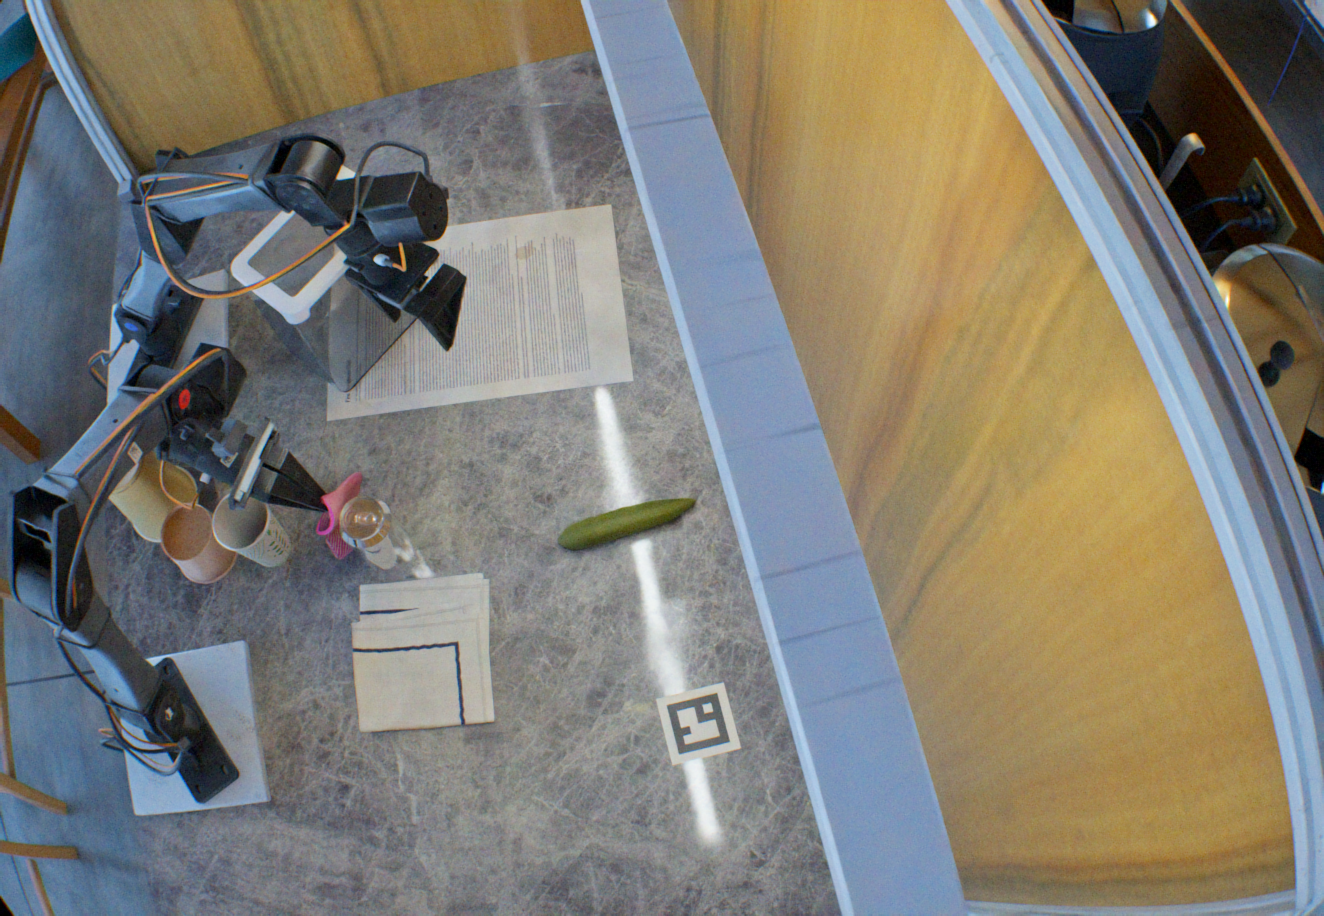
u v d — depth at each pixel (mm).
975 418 682
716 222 369
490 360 1337
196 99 1406
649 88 398
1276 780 368
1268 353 797
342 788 1109
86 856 1692
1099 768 575
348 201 945
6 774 1574
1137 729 516
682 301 355
